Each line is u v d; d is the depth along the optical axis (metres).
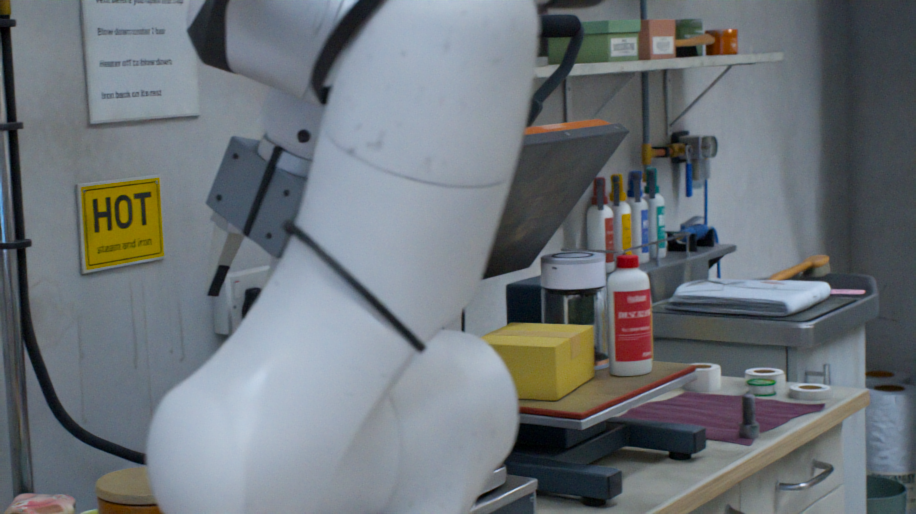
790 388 2.656
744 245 3.826
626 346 2.233
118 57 2.087
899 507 3.848
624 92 3.286
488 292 2.876
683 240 3.346
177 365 2.209
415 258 0.837
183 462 0.857
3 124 1.818
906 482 4.066
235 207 1.395
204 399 0.865
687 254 3.247
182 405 0.871
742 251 3.817
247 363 0.870
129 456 1.989
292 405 0.856
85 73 2.045
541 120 3.011
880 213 4.371
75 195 2.042
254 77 1.261
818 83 4.187
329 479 0.872
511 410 0.976
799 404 2.583
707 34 3.238
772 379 2.721
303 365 0.858
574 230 3.132
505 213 2.213
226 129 2.276
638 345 2.236
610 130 2.288
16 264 1.848
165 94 2.162
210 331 2.263
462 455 0.941
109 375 2.103
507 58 0.804
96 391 2.084
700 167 3.519
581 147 2.233
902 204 4.332
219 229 1.440
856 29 4.350
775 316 2.873
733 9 3.722
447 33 0.792
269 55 1.234
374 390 0.861
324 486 0.873
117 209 2.095
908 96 4.287
